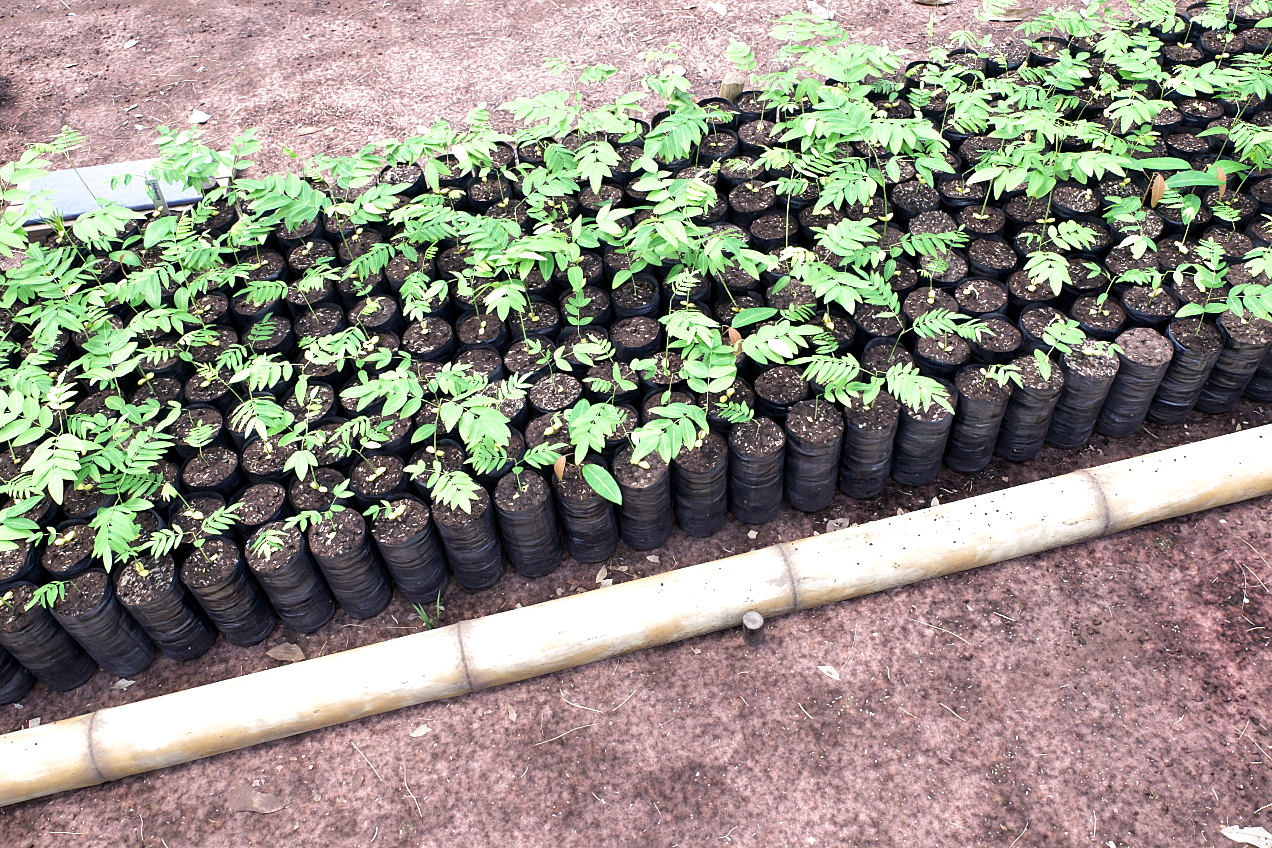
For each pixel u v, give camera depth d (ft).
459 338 5.892
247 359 6.073
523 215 6.472
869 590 5.302
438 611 5.373
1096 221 6.199
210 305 6.164
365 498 5.227
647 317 5.918
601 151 5.980
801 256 5.293
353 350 5.506
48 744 4.849
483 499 5.137
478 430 4.811
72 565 5.086
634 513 5.333
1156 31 7.382
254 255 6.448
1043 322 5.703
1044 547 5.409
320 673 4.992
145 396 5.734
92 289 5.704
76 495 5.330
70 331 6.228
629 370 5.658
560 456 5.153
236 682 5.008
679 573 5.242
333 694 4.958
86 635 4.971
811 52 6.620
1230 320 5.626
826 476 5.469
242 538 5.396
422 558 5.180
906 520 5.346
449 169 6.888
